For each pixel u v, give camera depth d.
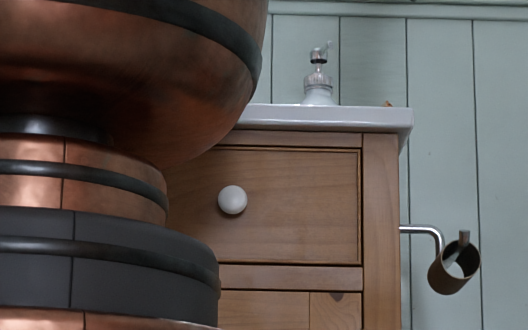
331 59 1.756
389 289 1.305
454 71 1.760
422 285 1.673
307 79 1.614
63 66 0.876
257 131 1.347
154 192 0.961
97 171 0.915
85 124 0.973
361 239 1.334
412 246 1.687
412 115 1.339
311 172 1.338
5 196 0.889
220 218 1.320
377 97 1.743
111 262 0.857
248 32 0.965
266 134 1.346
